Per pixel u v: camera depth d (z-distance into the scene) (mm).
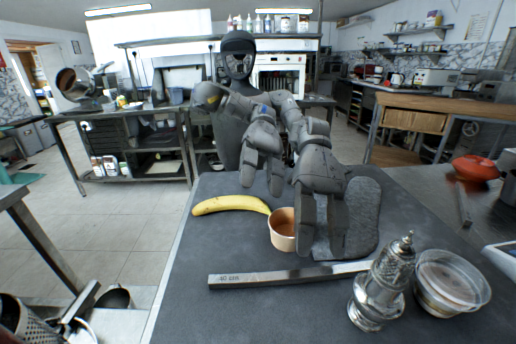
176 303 254
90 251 1380
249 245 345
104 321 476
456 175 571
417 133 2241
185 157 1849
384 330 212
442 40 2261
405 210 399
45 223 1636
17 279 1146
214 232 374
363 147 2965
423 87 2335
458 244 310
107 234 1540
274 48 1817
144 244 1458
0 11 2464
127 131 1966
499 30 1705
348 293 258
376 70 2847
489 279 250
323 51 5317
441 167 622
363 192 453
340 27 4617
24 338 274
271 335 218
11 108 3030
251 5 3643
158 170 2057
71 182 2284
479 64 1923
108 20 2094
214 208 415
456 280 198
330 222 285
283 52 5416
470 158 566
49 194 2053
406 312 227
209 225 391
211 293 268
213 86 473
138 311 505
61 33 4022
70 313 453
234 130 648
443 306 198
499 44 1721
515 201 418
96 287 542
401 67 3125
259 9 3877
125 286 869
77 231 1559
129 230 1587
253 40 549
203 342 213
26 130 2983
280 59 1506
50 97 5577
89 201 1939
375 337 207
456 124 2099
